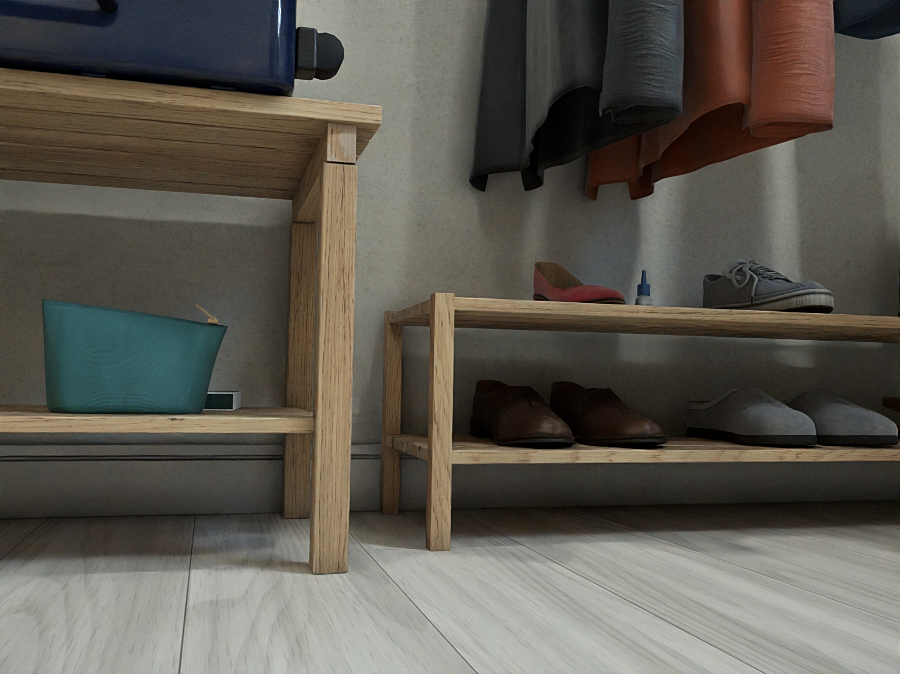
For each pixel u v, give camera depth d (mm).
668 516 1318
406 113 1373
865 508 1447
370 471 1318
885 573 935
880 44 1619
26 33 797
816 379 1546
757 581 885
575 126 1249
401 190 1364
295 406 1236
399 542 1064
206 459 1264
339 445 890
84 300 1235
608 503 1417
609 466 1421
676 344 1477
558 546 1057
